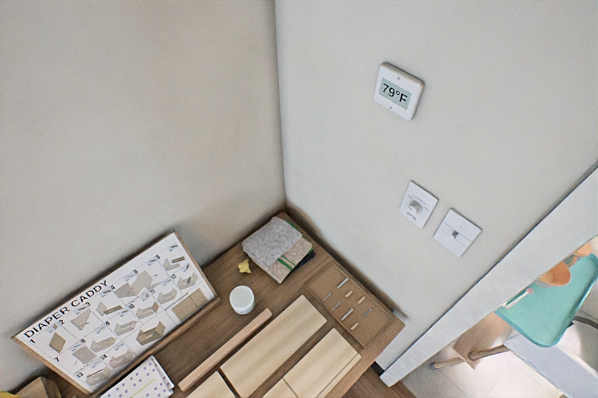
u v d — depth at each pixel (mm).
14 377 906
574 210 492
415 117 636
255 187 1151
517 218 588
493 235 649
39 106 563
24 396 903
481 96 518
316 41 724
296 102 910
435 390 1614
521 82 465
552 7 396
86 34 547
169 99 724
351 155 855
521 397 1594
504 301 705
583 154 456
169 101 727
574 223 502
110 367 965
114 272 883
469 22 473
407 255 910
